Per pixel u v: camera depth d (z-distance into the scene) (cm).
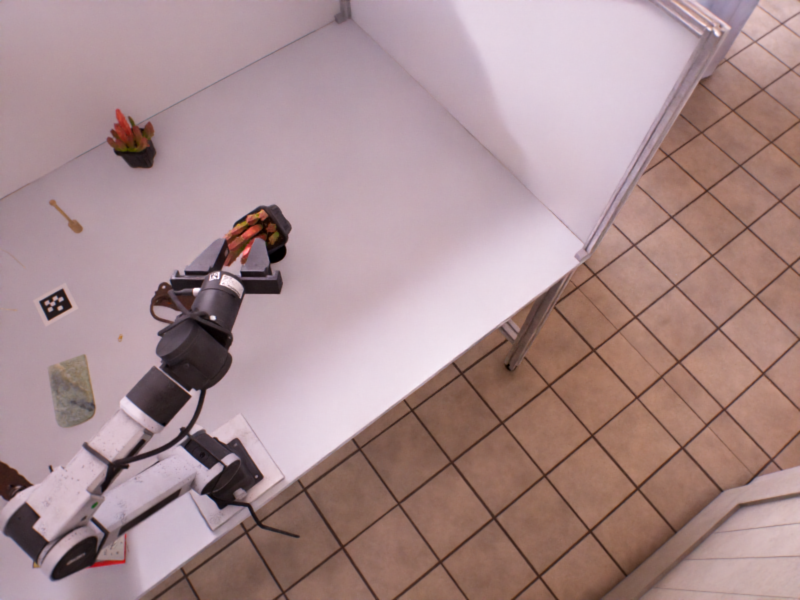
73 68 115.4
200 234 123.8
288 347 113.9
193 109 137.5
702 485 179.3
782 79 249.2
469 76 123.2
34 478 102.8
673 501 177.3
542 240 124.7
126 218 125.0
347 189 129.0
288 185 129.2
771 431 186.5
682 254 212.5
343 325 116.0
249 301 117.7
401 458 181.2
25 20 102.8
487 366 193.8
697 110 240.7
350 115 137.5
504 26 105.1
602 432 185.6
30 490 64.7
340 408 109.2
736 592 109.8
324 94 140.0
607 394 190.7
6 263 120.1
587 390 191.1
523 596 165.9
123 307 116.6
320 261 121.7
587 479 179.6
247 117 136.8
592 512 175.6
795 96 245.4
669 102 83.0
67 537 62.3
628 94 90.9
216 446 91.0
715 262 211.4
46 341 113.4
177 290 81.3
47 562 61.0
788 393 191.8
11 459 104.1
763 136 236.1
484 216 126.9
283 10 137.7
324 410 109.0
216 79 140.4
